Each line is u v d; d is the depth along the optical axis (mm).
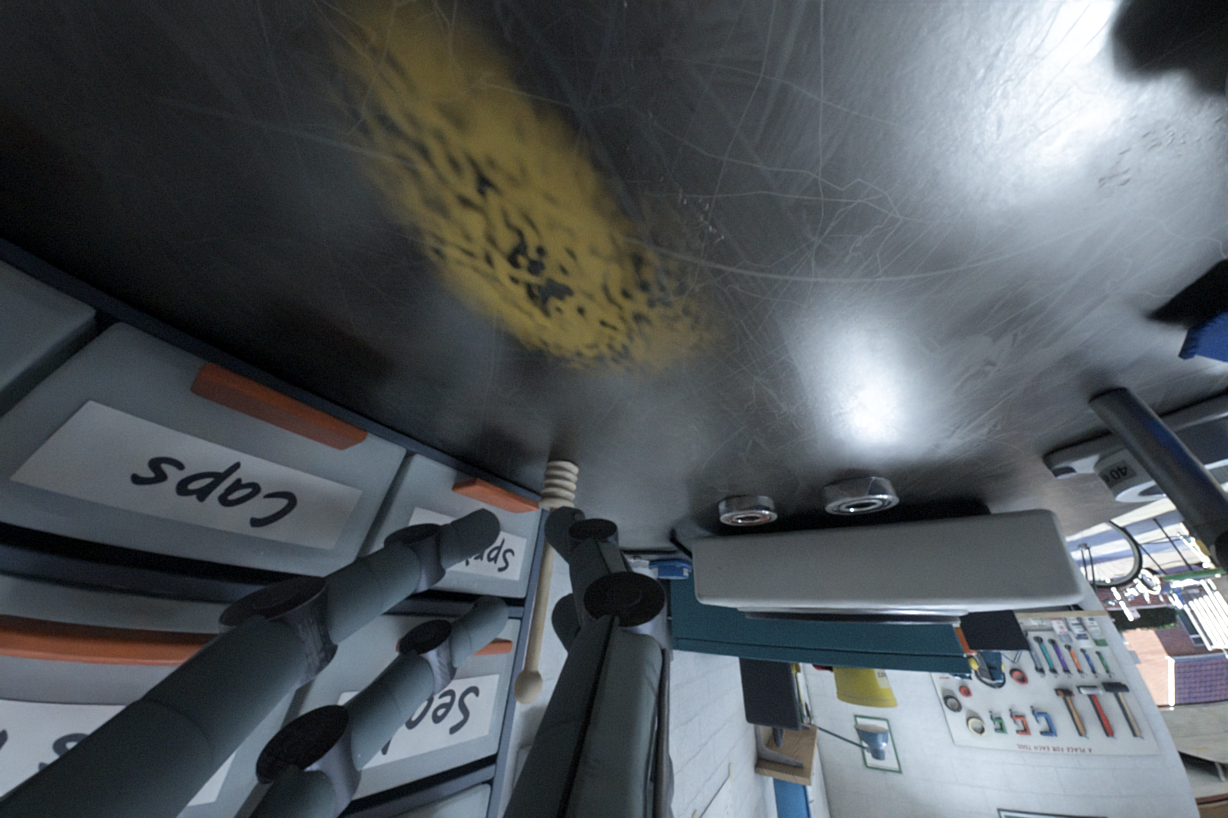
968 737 1984
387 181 62
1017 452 142
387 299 87
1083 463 133
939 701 2159
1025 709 1909
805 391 112
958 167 54
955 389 106
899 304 79
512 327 94
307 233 71
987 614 417
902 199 59
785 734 1221
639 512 262
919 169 55
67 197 63
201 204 66
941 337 87
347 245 74
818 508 229
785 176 57
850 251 69
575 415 135
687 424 136
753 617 284
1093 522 239
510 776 303
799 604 222
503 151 56
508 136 54
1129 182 52
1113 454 124
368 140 56
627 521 290
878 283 75
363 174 61
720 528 295
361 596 72
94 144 55
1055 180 53
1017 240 63
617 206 64
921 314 81
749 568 249
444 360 109
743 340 93
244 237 72
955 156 52
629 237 69
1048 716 1821
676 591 647
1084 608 1997
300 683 59
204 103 50
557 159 57
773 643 519
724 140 54
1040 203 57
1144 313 74
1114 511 214
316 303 89
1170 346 82
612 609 57
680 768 578
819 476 178
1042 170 52
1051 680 1910
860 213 62
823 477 179
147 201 65
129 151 56
